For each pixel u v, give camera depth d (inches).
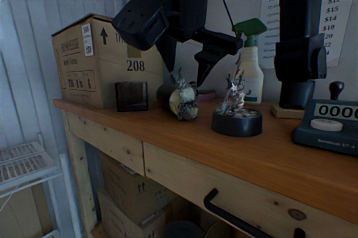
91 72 19.05
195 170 11.27
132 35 6.60
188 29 8.62
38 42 28.83
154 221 25.37
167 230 24.79
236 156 7.99
